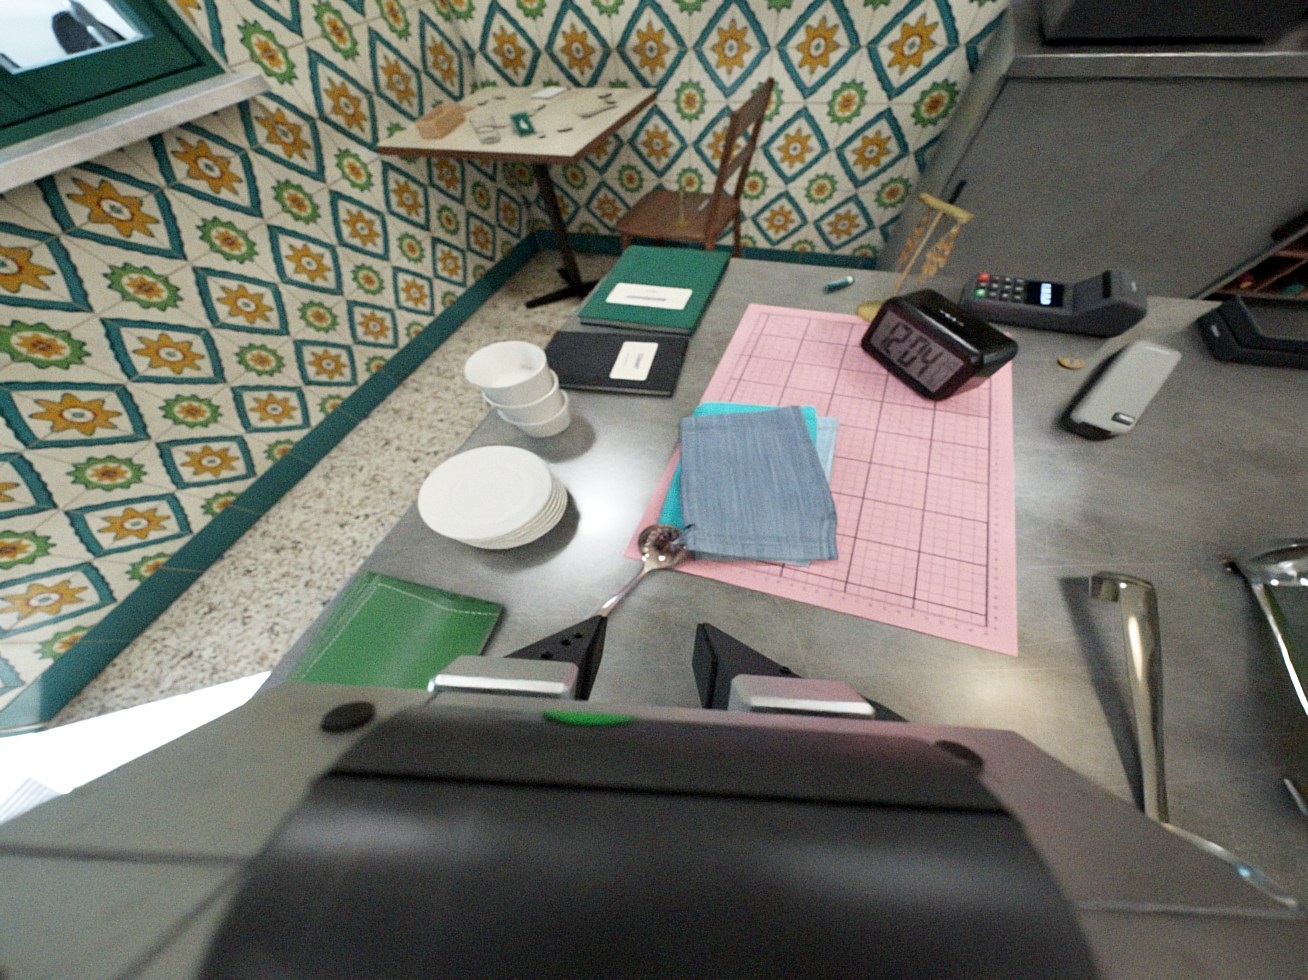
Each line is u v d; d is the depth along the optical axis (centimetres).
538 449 39.0
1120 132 89.3
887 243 164.6
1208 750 23.6
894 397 39.3
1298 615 27.2
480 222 175.6
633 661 28.2
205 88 88.3
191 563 121.3
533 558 32.9
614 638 29.1
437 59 136.2
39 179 77.4
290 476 139.0
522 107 130.5
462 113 124.9
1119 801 5.1
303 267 121.7
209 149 96.1
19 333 81.1
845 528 32.2
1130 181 96.5
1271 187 92.1
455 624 27.9
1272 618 26.4
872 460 35.5
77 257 84.3
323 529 131.3
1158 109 84.7
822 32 117.0
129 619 112.4
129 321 93.8
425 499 30.9
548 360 44.1
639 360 43.2
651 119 148.6
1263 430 35.1
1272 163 88.6
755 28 119.7
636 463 37.3
